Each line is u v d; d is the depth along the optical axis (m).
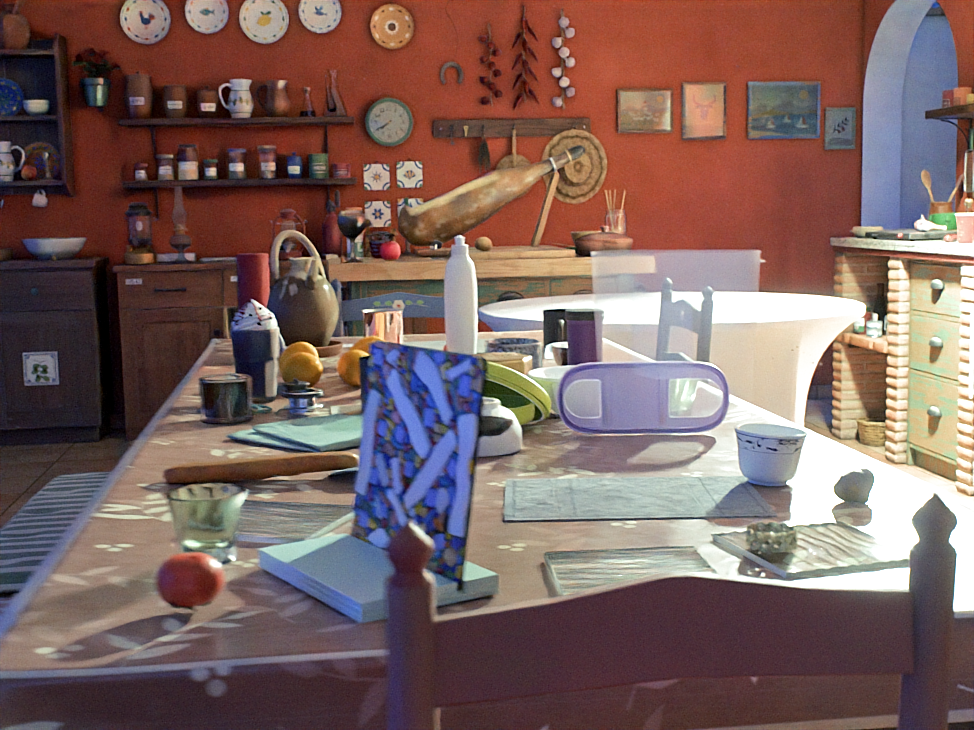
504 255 4.656
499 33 6.558
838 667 0.833
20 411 6.046
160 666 0.963
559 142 6.629
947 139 6.942
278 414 2.179
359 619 1.070
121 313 6.056
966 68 5.747
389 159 6.560
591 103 6.663
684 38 6.687
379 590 1.099
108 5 6.292
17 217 6.354
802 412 3.864
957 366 4.801
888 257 5.734
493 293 4.675
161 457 1.794
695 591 0.814
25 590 1.162
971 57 5.700
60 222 6.384
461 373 1.143
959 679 1.054
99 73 6.195
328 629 1.053
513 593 1.148
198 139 6.424
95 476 2.939
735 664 0.823
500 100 6.599
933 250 4.839
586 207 6.725
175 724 0.978
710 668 0.821
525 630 0.802
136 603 1.138
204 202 6.464
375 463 1.264
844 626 0.830
